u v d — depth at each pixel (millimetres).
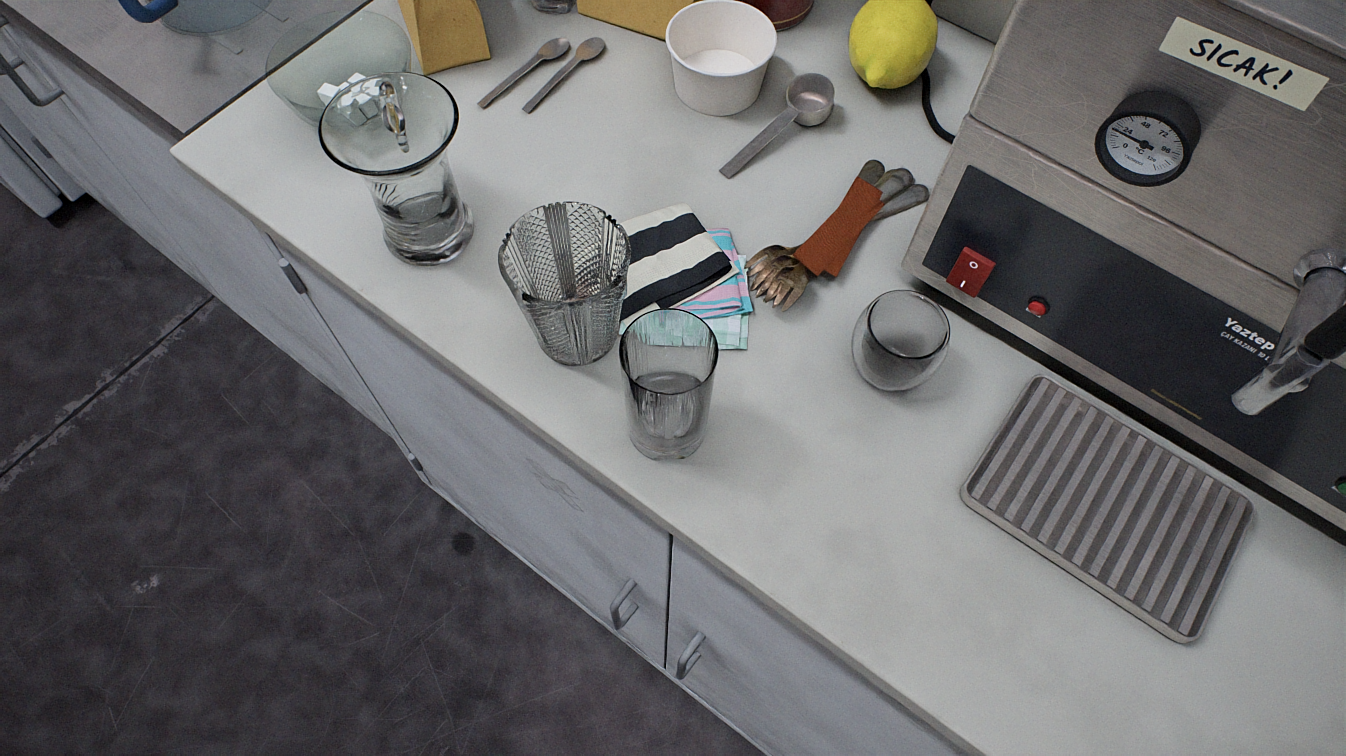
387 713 1336
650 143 732
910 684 528
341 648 1381
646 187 710
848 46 792
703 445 602
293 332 1294
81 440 1545
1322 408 495
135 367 1617
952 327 650
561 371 628
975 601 553
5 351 1630
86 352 1631
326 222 689
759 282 652
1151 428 612
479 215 694
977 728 516
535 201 701
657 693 1357
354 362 1030
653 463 595
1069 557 565
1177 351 534
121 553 1448
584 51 781
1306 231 425
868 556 566
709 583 722
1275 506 586
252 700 1342
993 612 549
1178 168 418
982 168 527
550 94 758
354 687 1354
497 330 643
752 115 749
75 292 1695
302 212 693
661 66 776
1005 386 627
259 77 764
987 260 579
